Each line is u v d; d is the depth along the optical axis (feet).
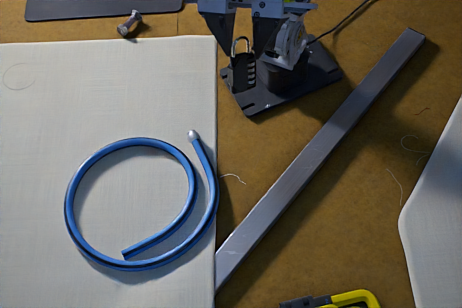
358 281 3.716
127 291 3.727
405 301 3.645
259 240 3.843
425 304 3.627
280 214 3.919
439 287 3.674
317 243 3.847
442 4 4.792
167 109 4.390
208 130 4.289
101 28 4.798
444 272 3.718
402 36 4.569
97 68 4.598
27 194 4.087
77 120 4.372
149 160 4.186
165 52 4.650
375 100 4.351
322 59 4.522
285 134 4.254
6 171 4.183
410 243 3.816
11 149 4.271
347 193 4.012
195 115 4.355
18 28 4.830
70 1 4.936
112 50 4.679
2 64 4.651
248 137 4.253
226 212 3.976
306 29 4.717
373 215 3.927
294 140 4.227
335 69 4.483
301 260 3.796
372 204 3.966
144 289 3.713
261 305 3.665
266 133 4.263
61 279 3.784
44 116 4.390
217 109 4.379
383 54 4.569
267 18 3.067
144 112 4.383
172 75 4.538
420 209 3.932
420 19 4.724
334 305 3.519
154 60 4.616
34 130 4.336
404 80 4.444
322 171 4.099
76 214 4.003
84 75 4.570
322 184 4.051
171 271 3.751
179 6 4.866
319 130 4.260
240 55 3.234
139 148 4.236
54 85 4.530
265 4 3.048
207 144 4.233
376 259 3.781
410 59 4.537
